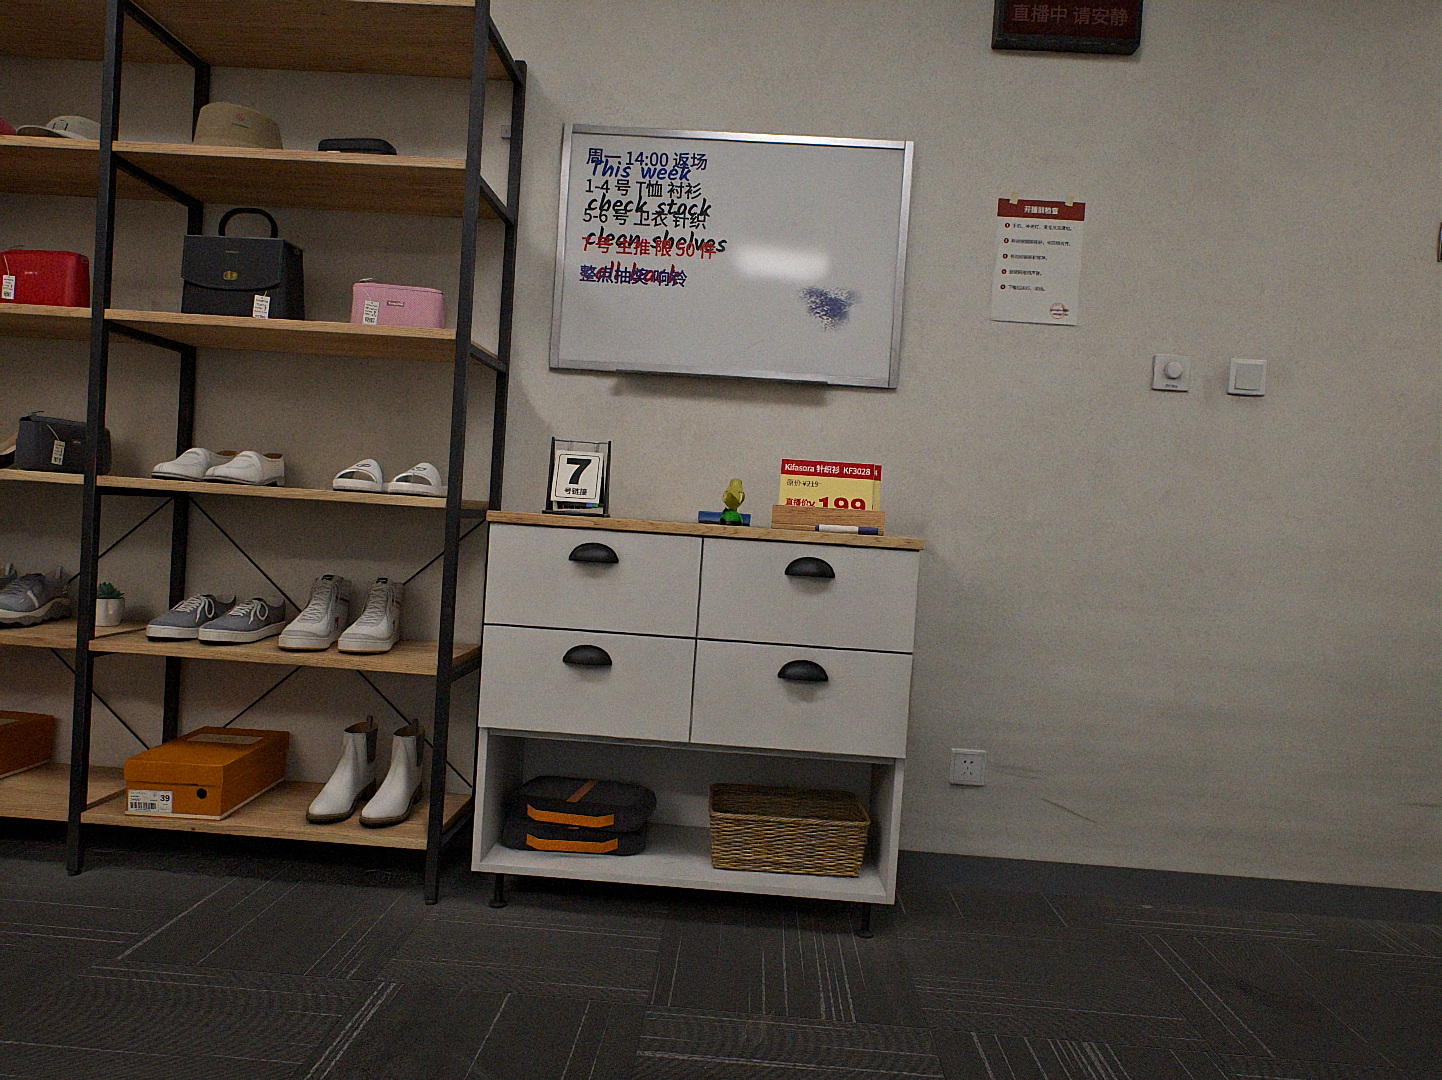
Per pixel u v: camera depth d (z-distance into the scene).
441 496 2.261
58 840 2.300
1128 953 2.059
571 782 2.284
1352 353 2.315
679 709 1.999
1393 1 2.290
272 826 2.093
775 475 2.378
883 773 2.161
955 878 2.383
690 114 2.363
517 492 2.404
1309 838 2.349
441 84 2.385
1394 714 2.333
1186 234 2.323
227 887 2.095
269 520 2.431
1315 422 2.323
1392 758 2.336
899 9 2.336
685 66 2.360
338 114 2.397
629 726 2.004
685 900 2.187
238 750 2.224
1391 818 2.340
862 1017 1.718
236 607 2.235
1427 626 2.325
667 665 1.998
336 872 2.217
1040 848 2.376
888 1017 1.724
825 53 2.346
